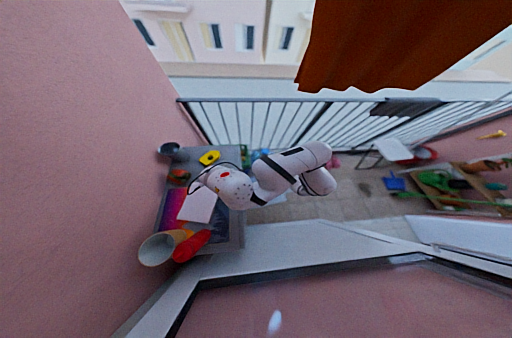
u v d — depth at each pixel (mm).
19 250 195
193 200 504
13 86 201
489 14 220
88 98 299
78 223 265
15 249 192
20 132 204
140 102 455
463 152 1386
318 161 265
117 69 377
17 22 209
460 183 1323
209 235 447
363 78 329
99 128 317
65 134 255
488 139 1240
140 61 469
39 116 224
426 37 231
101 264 300
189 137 852
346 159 1721
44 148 227
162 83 595
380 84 322
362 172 1632
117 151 358
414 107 901
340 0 186
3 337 178
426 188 1425
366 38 236
